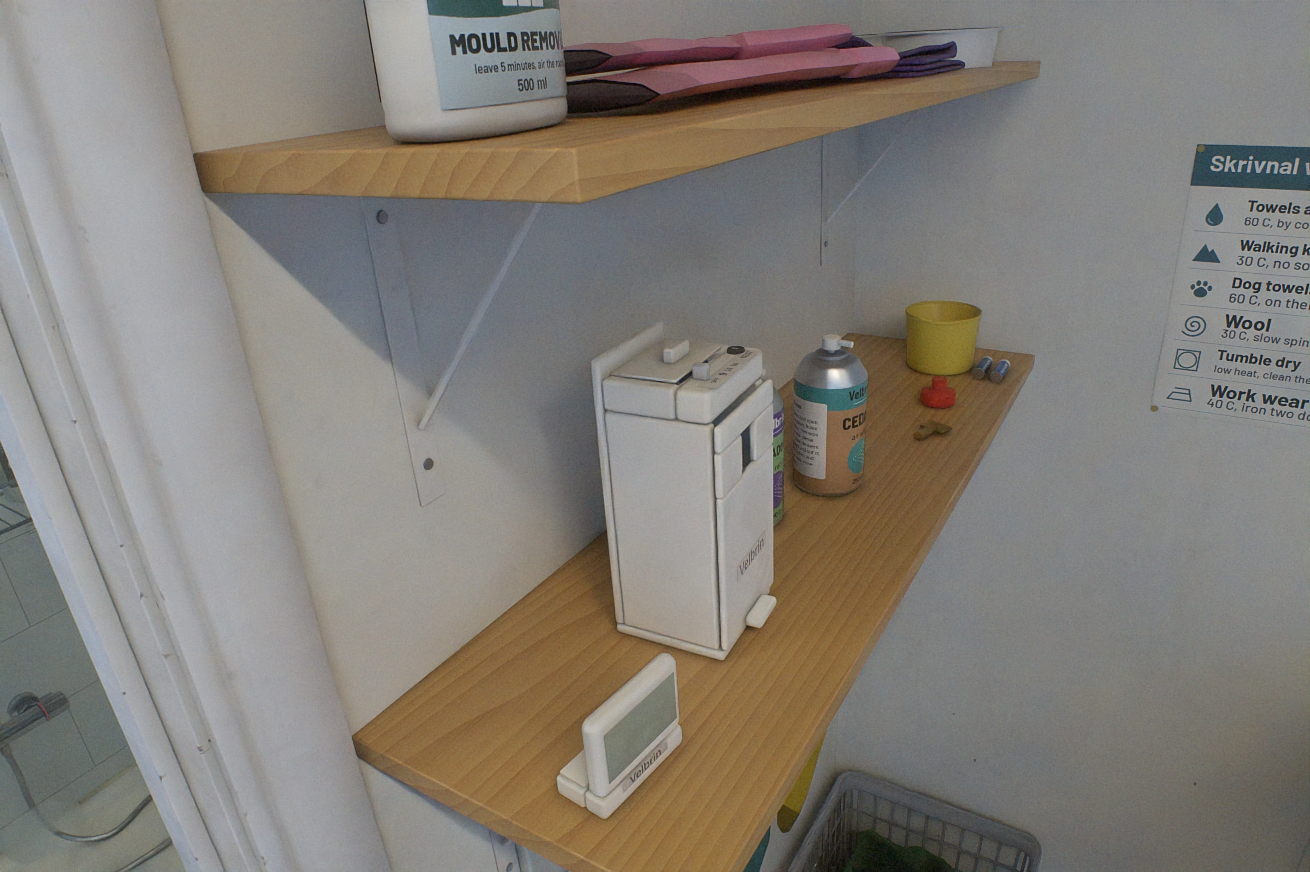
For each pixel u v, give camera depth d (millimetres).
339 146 343
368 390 489
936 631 1326
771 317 957
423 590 556
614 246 674
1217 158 898
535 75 337
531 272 594
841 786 1484
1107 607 1162
